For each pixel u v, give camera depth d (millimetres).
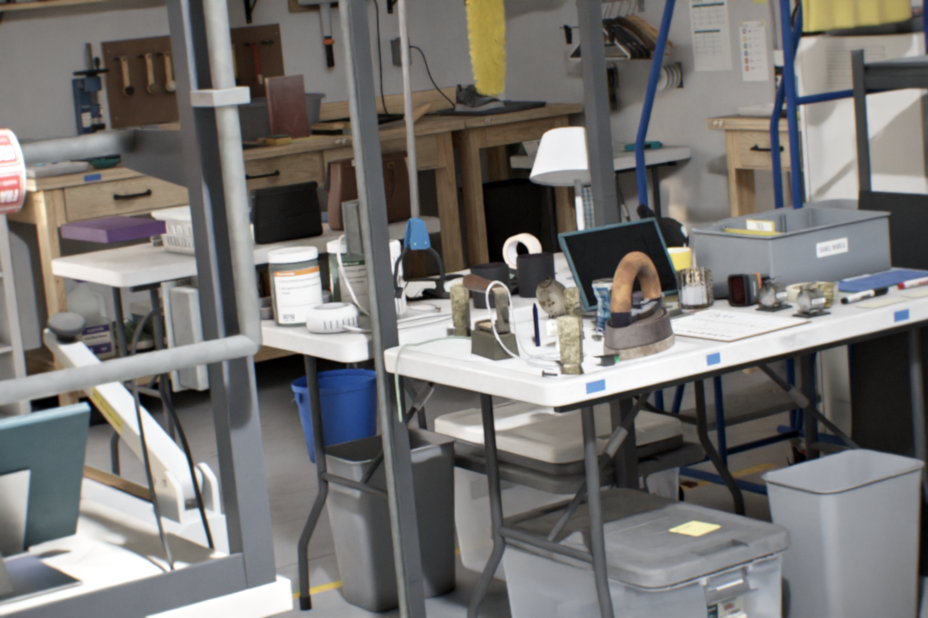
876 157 5549
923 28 5510
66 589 2217
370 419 6535
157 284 5971
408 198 6437
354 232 4386
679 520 4352
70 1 7637
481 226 8278
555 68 8642
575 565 4210
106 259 6170
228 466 2143
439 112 8452
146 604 2092
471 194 8268
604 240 4492
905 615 4459
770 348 4099
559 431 4977
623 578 4083
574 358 3871
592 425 4021
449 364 4098
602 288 4191
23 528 2290
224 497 2163
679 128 8037
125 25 7980
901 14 5140
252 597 2154
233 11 8228
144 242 8103
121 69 7959
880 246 4698
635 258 4022
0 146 2133
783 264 4541
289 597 2178
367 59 4299
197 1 2065
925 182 5418
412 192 4509
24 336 7864
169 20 2084
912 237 4870
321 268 8550
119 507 2601
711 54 7807
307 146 7767
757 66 7606
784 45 4961
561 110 8398
